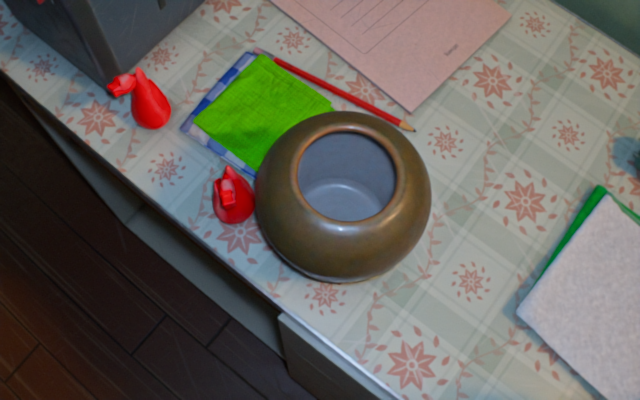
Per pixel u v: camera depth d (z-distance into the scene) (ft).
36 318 3.989
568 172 1.718
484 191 1.692
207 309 4.040
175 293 4.078
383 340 1.530
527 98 1.814
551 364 1.505
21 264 4.136
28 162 4.446
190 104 1.790
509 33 1.909
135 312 4.022
